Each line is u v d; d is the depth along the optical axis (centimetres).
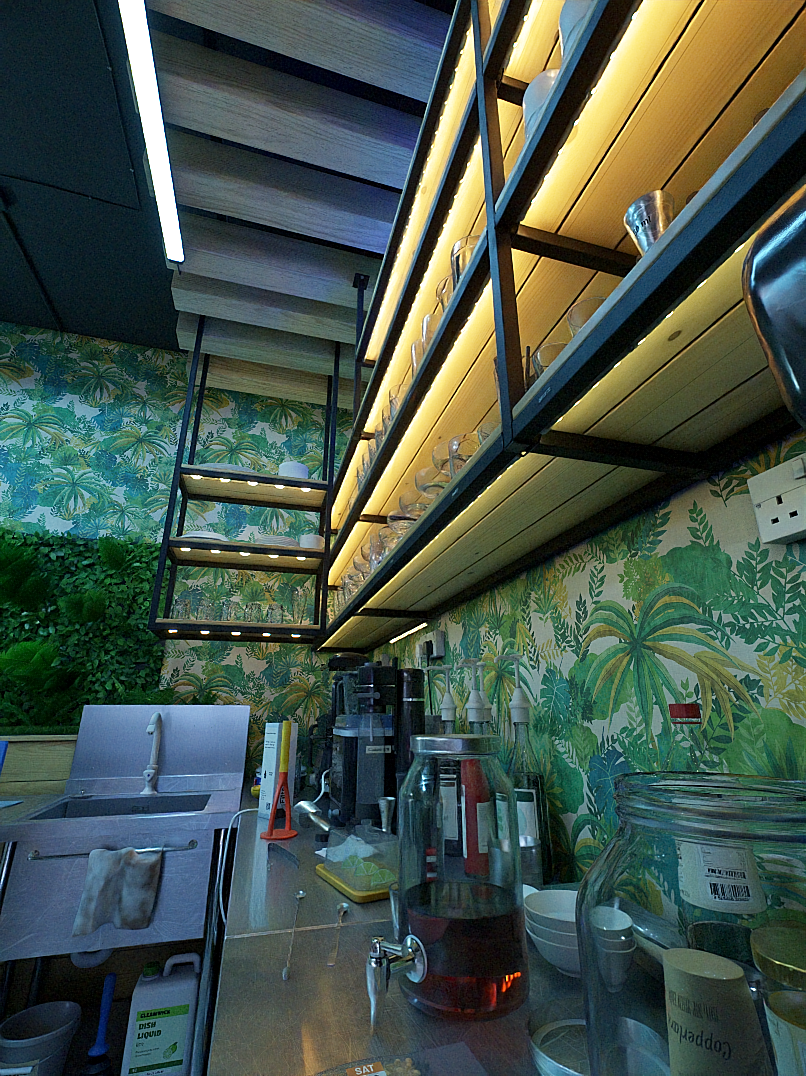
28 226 234.4
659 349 50.3
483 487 75.2
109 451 283.5
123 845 151.5
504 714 125.4
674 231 38.7
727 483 69.8
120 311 283.2
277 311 239.9
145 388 301.3
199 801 201.2
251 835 130.4
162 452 291.6
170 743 215.6
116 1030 167.4
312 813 137.2
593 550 97.1
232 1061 46.3
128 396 296.8
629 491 82.5
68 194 219.9
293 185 189.9
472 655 147.3
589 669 95.0
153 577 267.8
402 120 175.2
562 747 101.0
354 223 196.9
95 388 292.9
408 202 142.6
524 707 104.1
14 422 274.5
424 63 148.8
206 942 151.4
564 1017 52.1
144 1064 142.4
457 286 88.1
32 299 275.4
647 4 52.7
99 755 207.4
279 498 258.9
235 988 58.3
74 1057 154.7
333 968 62.8
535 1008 51.0
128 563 235.7
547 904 68.7
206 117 162.2
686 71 58.1
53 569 252.5
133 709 215.9
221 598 274.4
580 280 85.7
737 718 65.3
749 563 65.6
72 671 227.4
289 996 56.7
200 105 159.1
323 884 93.2
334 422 254.8
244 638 237.5
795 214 16.4
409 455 143.8
